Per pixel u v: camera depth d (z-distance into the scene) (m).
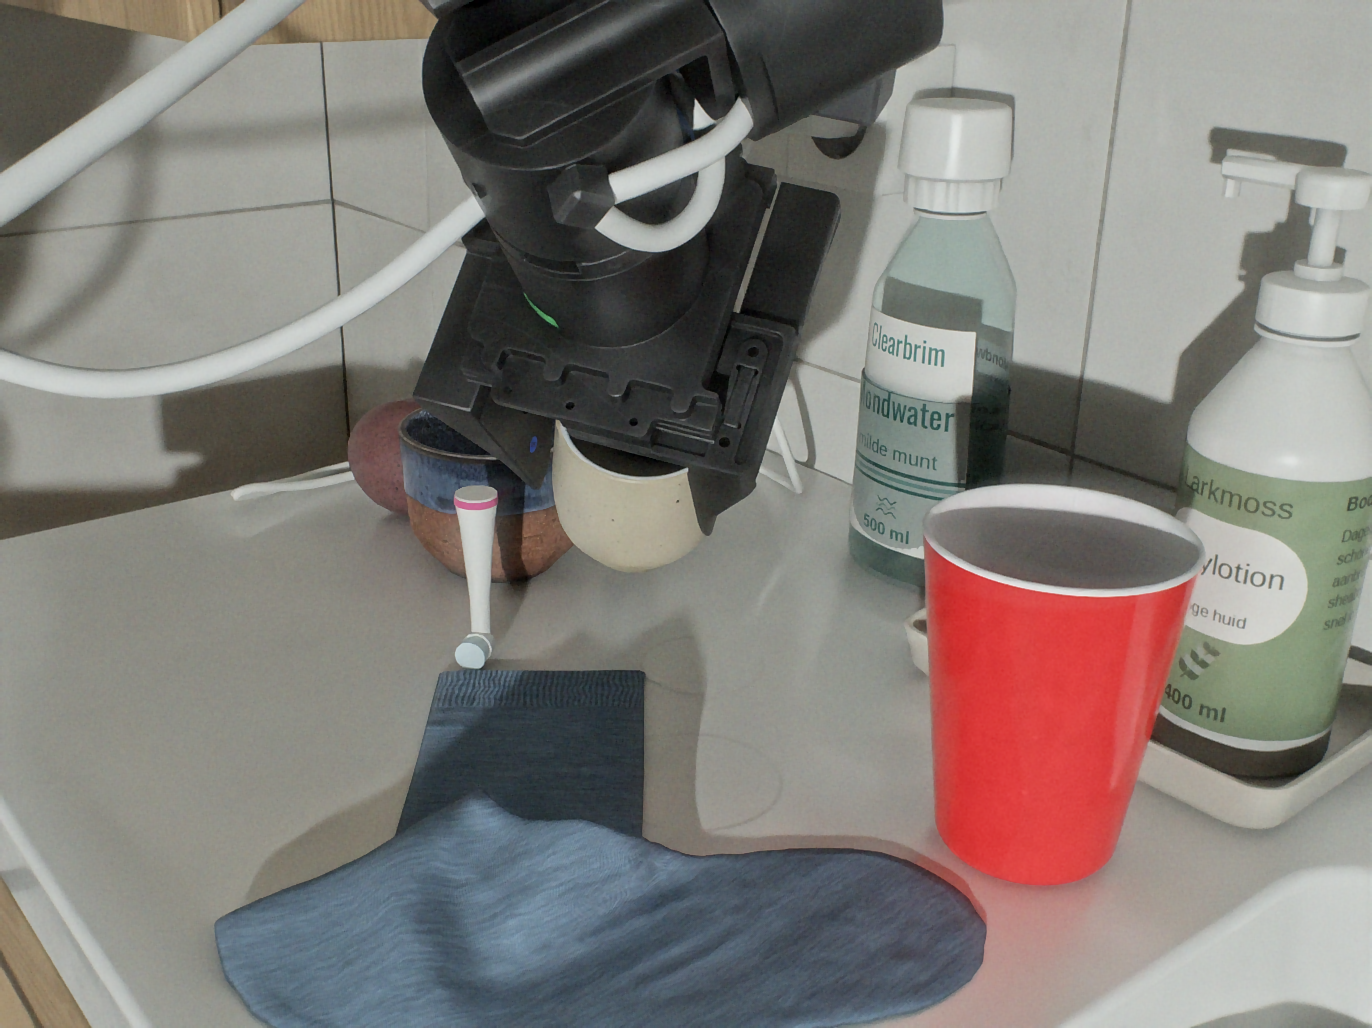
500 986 0.424
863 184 0.698
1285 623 0.507
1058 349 0.685
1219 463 0.502
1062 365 0.685
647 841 0.465
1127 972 0.440
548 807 0.509
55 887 0.468
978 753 0.459
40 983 0.527
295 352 1.262
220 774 0.529
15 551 0.705
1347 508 0.492
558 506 0.535
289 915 0.442
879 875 0.478
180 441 1.223
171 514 0.751
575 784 0.522
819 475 0.822
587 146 0.339
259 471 1.276
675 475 0.502
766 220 0.822
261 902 0.446
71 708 0.570
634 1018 0.414
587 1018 0.413
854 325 0.786
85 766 0.532
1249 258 0.598
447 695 0.581
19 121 1.071
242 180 1.188
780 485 0.807
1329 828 0.512
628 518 0.513
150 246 1.158
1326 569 0.500
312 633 0.632
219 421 1.239
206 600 0.660
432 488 0.653
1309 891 0.489
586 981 0.428
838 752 0.551
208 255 1.189
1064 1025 0.419
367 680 0.595
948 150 0.612
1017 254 0.691
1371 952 0.493
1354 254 0.563
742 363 0.449
